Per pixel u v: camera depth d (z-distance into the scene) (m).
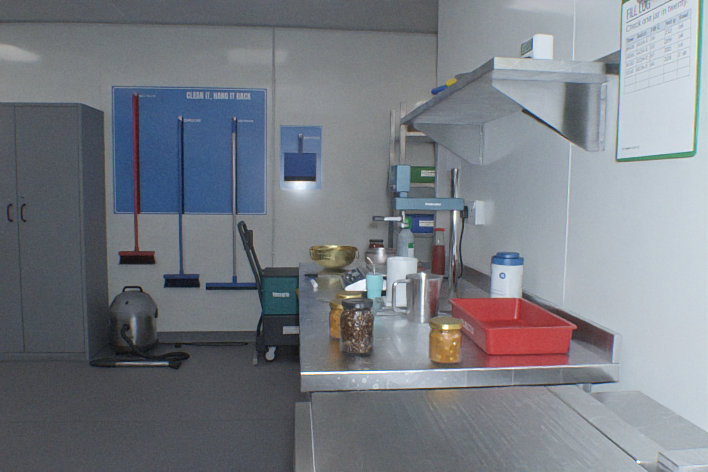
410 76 4.309
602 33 1.160
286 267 4.122
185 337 4.317
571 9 1.291
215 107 4.184
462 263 2.029
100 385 3.342
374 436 0.743
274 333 3.791
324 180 4.317
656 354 0.980
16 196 3.646
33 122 3.614
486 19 1.895
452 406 0.849
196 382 3.439
